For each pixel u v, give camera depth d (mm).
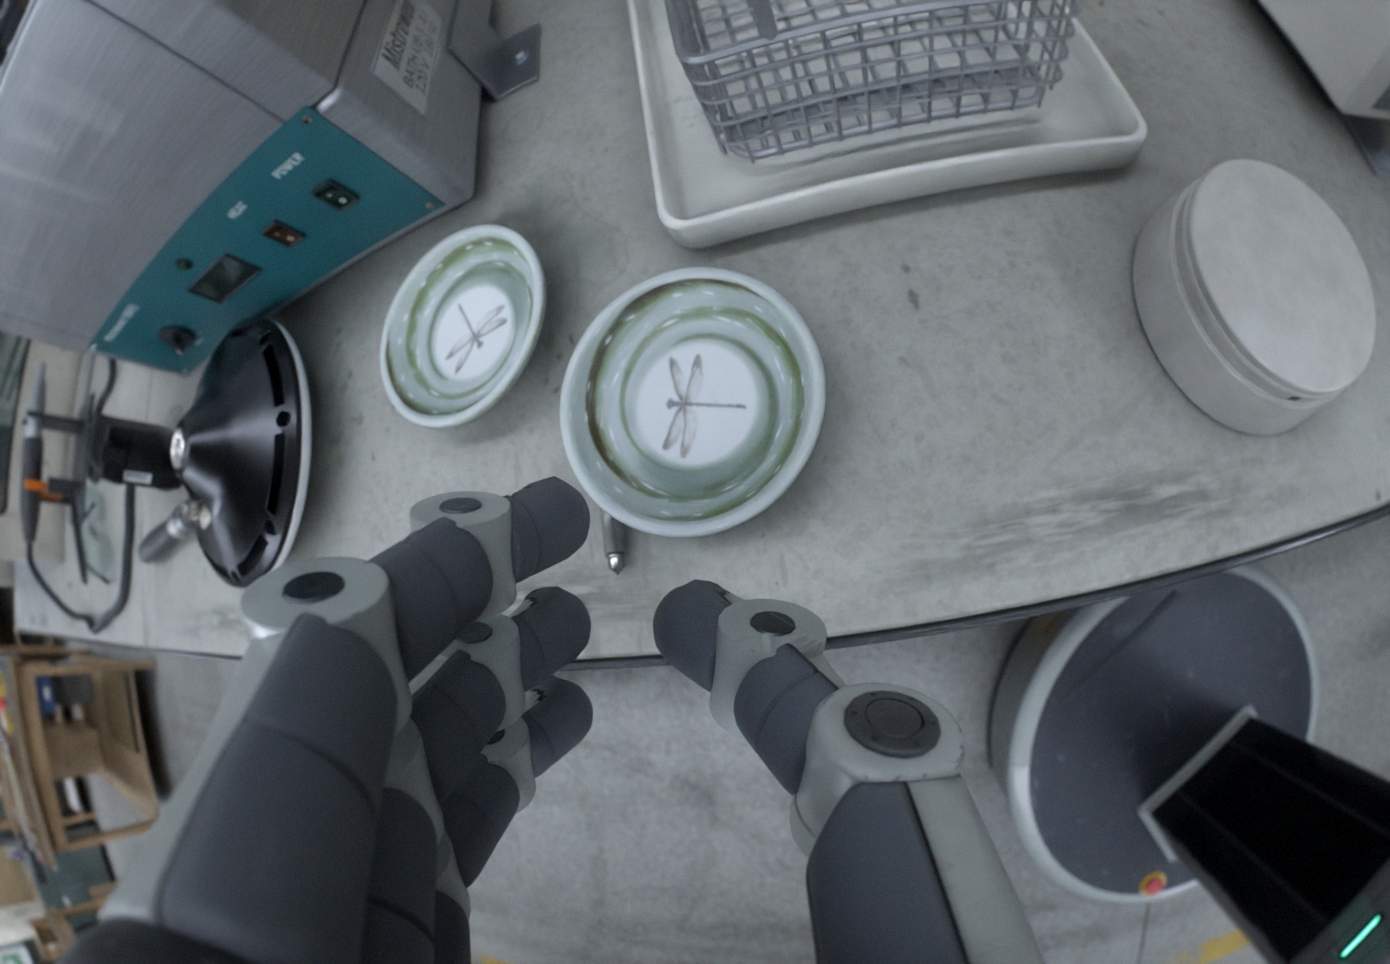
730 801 1053
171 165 156
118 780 1960
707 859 1050
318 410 289
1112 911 746
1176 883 534
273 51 129
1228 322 116
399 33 191
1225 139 145
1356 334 96
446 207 248
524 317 230
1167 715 597
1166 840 541
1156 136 158
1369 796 239
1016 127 176
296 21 134
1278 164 135
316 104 163
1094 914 759
